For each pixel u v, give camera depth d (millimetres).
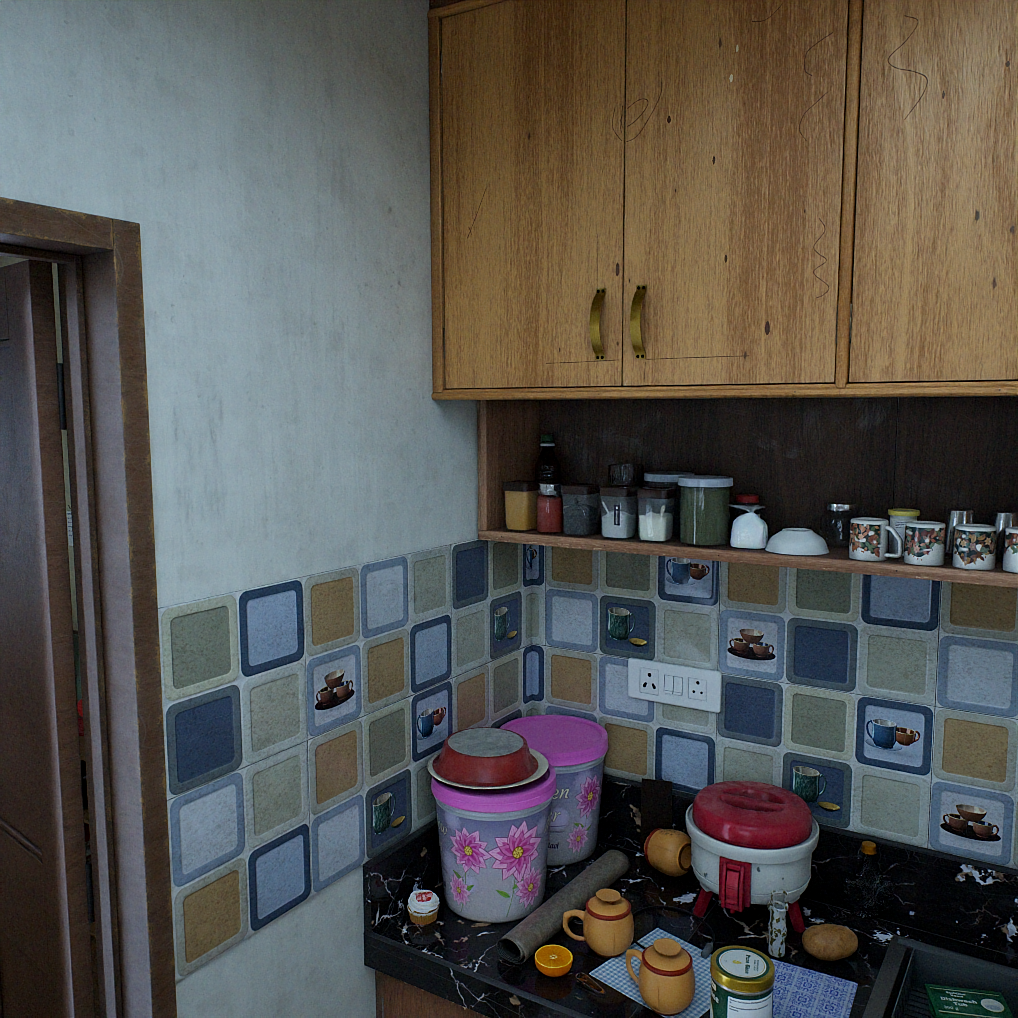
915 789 1910
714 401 2057
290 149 1582
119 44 1299
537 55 1761
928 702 1879
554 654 2344
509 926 1885
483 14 1815
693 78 1606
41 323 1368
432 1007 1824
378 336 1805
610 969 1739
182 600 1446
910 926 1880
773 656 2043
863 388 1497
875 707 1937
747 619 2066
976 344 1413
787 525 1998
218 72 1446
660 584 2169
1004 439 1761
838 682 1972
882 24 1439
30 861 1557
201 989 1524
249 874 1591
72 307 1346
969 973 1746
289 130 1578
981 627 1814
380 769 1880
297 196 1603
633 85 1665
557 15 1731
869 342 1494
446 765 1924
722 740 2125
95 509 1384
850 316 1504
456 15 1848
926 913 1907
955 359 1430
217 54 1442
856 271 1494
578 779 2100
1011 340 1387
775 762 2062
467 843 1870
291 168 1587
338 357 1713
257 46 1508
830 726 1991
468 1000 1740
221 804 1531
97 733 1417
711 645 2116
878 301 1481
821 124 1501
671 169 1643
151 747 1403
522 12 1769
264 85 1526
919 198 1435
